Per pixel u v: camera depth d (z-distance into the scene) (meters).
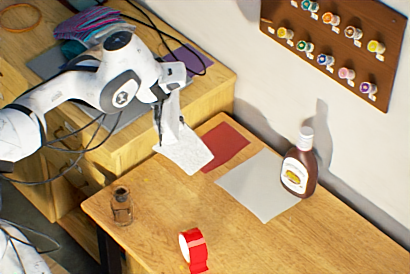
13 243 2.118
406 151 2.450
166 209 2.657
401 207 2.589
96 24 2.928
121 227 2.612
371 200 2.683
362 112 2.512
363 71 2.402
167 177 2.743
